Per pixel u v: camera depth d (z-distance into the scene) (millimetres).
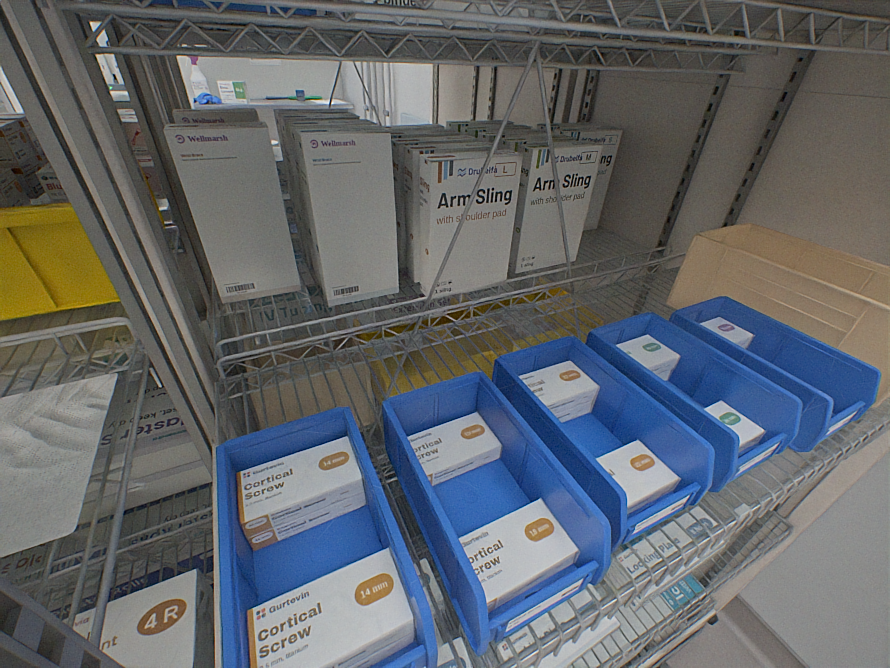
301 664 221
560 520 314
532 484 341
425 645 234
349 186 537
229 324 829
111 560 241
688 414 371
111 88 2521
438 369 821
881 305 424
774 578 936
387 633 236
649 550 629
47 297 480
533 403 369
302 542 315
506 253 664
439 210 569
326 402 770
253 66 2906
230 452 310
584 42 455
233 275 601
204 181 521
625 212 920
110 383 357
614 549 306
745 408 417
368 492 316
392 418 336
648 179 849
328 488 311
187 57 2645
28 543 242
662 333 484
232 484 301
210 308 745
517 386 388
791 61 596
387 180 557
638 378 414
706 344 441
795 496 731
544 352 431
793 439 414
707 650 1015
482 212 600
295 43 370
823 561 833
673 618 610
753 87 646
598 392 424
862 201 562
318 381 734
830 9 363
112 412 664
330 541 317
